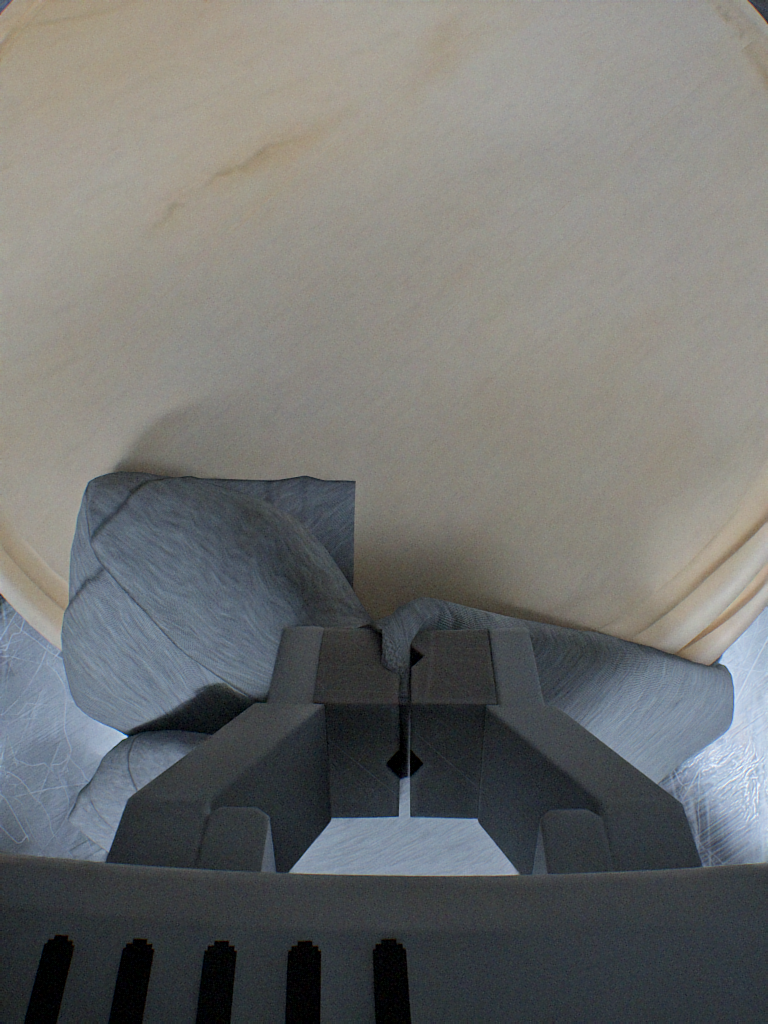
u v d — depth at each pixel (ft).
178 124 0.689
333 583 0.433
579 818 0.253
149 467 0.666
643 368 0.673
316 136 0.688
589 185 0.685
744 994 0.170
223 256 0.680
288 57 0.694
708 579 0.661
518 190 0.685
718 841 1.120
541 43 0.696
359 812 0.335
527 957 0.182
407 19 0.697
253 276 0.678
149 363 0.673
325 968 0.179
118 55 0.695
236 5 0.699
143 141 0.688
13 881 0.197
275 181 0.685
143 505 0.555
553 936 0.187
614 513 0.665
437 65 0.694
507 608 0.659
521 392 0.672
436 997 0.173
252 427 0.669
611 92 0.692
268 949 0.183
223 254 0.680
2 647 1.138
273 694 0.313
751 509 0.670
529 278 0.679
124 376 0.672
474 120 0.690
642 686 0.576
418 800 0.332
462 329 0.675
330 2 0.699
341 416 0.670
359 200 0.684
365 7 0.698
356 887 0.203
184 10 0.698
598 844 0.244
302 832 0.315
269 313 0.676
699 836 1.120
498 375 0.673
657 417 0.670
